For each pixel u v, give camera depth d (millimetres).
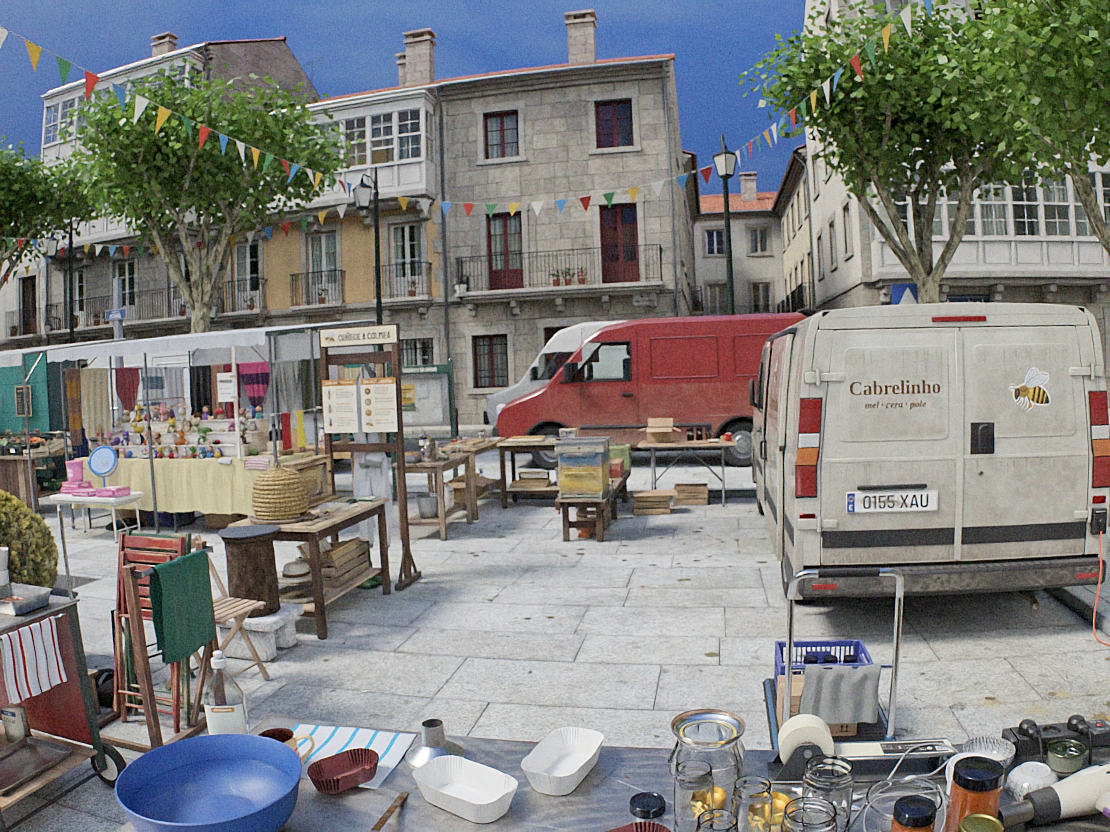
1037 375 3833
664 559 6473
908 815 972
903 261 12542
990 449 3916
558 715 3537
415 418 9986
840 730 2755
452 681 3991
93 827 2400
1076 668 3431
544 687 3881
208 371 10521
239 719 1427
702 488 8901
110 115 12334
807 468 4129
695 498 9217
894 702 2600
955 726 3049
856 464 4083
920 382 3978
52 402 11442
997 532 3930
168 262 14528
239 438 7727
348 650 4476
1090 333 3753
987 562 3979
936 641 4098
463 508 8263
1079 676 3331
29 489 8992
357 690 3870
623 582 5820
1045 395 3830
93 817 2469
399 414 5868
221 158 13307
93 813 2497
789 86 11535
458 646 4532
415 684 3952
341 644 4584
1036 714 3023
